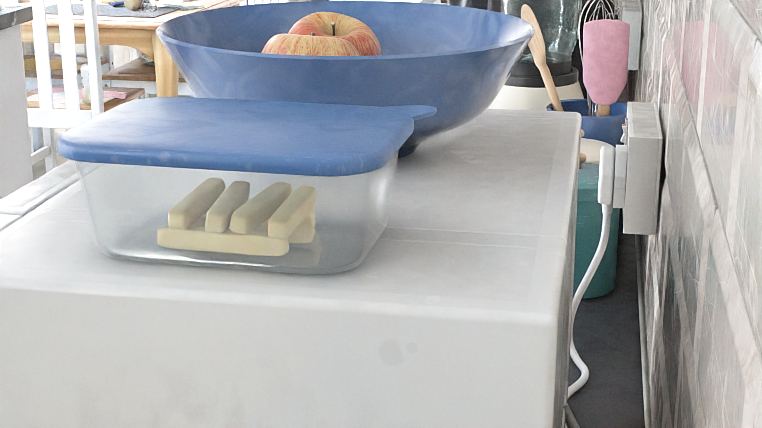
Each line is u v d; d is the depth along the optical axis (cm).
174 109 67.9
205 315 59.2
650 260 118.7
